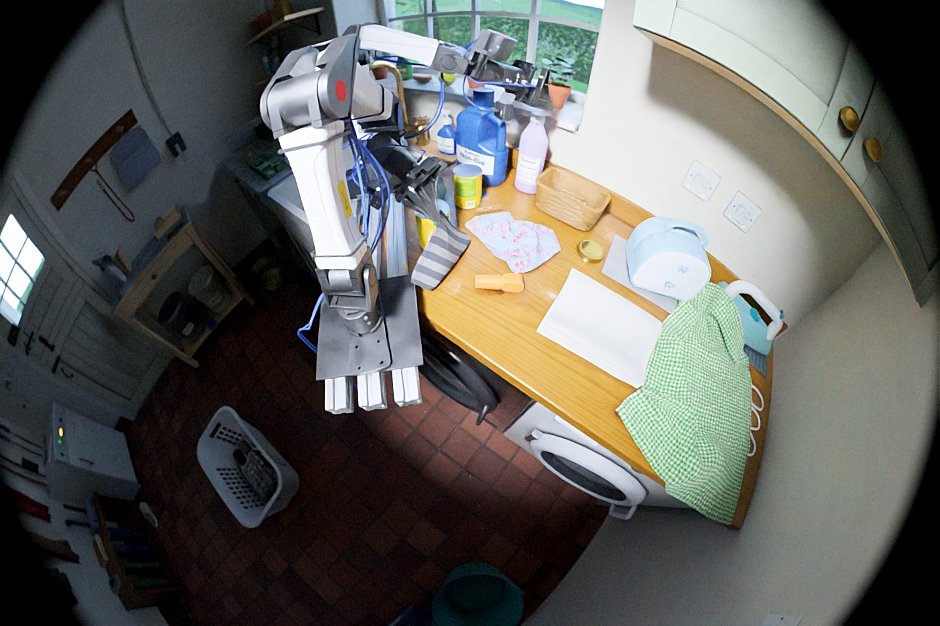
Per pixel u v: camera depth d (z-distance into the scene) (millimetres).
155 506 866
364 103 315
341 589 868
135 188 702
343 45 181
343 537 1016
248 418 1283
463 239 623
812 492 159
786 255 375
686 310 534
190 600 565
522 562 968
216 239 1421
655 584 408
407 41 362
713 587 241
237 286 1485
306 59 196
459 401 1079
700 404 438
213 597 652
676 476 359
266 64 879
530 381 491
